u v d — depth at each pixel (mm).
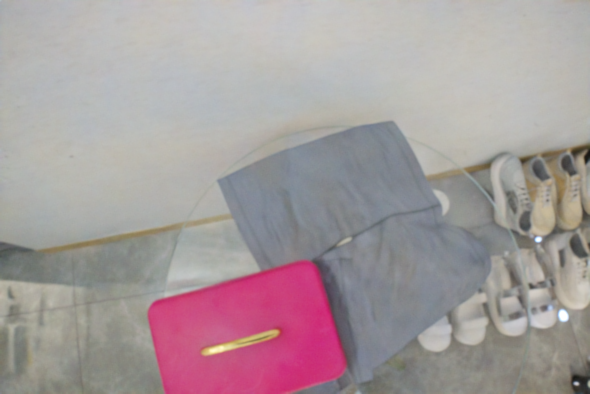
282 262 552
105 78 434
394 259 503
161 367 422
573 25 500
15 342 1076
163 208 965
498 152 1078
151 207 938
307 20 416
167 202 927
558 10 460
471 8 435
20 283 1134
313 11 403
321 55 486
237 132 650
